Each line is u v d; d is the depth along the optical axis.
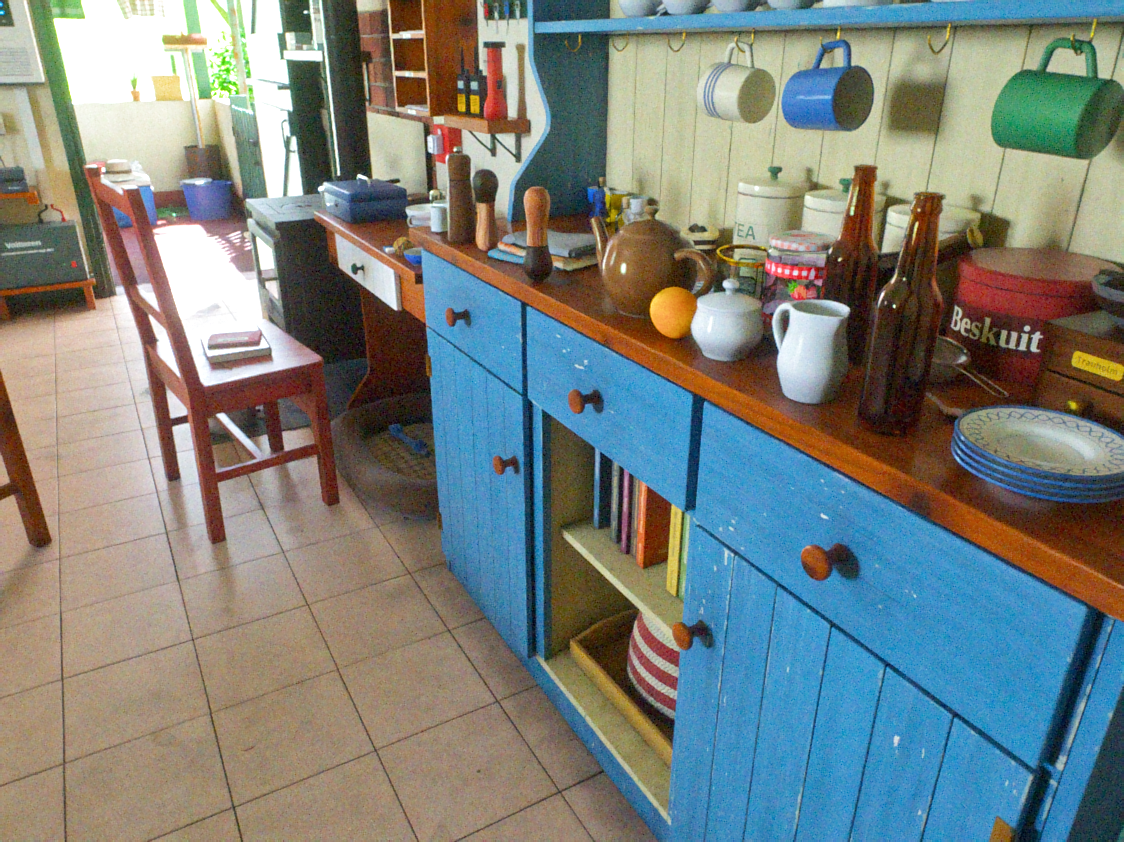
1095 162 0.978
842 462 0.800
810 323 0.849
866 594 0.820
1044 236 1.048
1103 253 0.990
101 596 2.007
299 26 4.357
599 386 1.200
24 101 3.915
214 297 4.412
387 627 1.903
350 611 1.956
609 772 1.505
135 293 2.223
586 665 1.620
